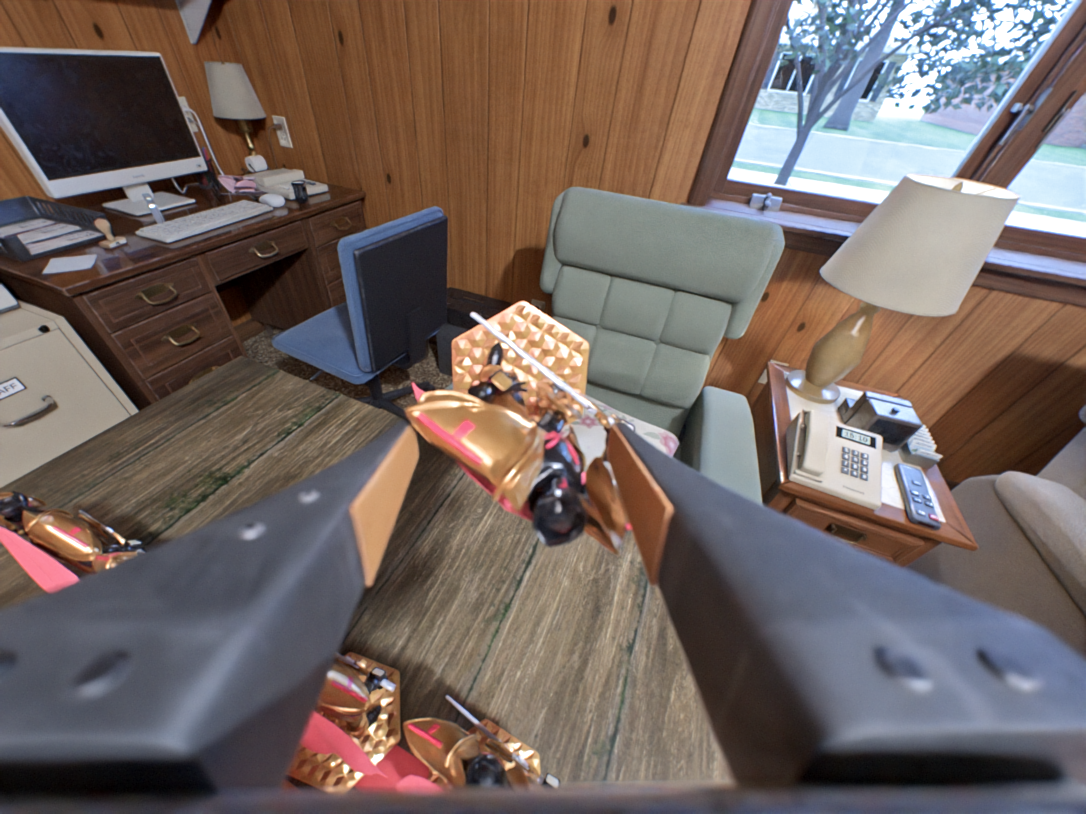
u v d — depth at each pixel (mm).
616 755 296
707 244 969
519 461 104
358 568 79
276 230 1518
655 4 1152
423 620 355
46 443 1091
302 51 1595
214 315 1396
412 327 1341
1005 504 1008
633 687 329
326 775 274
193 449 476
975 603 53
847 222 1387
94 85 1261
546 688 324
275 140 1888
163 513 412
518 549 412
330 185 1862
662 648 353
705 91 1226
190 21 1548
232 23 1630
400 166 1737
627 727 309
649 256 1022
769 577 57
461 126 1546
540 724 306
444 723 204
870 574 58
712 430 993
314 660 62
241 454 476
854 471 928
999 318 1297
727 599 57
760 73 1276
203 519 410
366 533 81
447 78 1464
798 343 1575
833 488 913
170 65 1559
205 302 1356
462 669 329
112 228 1312
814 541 66
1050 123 1089
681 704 323
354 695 212
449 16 1348
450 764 182
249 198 1638
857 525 943
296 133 1825
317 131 1781
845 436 980
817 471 908
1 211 1250
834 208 1412
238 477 451
